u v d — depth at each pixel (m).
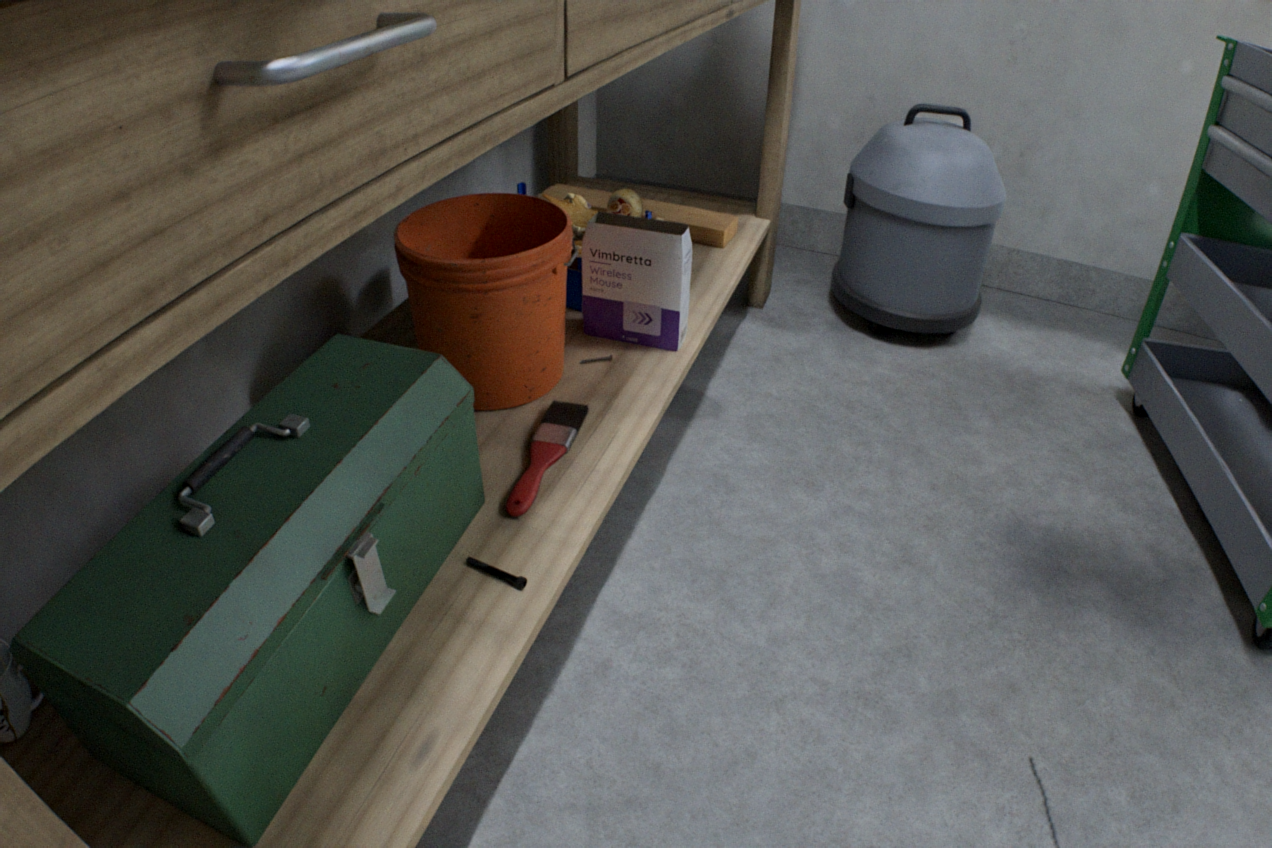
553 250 1.011
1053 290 1.925
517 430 1.065
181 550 0.588
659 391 1.151
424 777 0.649
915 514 1.273
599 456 1.027
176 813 0.588
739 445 1.409
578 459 1.021
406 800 0.629
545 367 1.104
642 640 1.055
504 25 0.475
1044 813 0.833
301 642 0.614
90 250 0.239
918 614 1.099
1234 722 0.915
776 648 1.049
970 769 0.889
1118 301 1.874
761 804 0.858
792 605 1.112
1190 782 0.847
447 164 0.456
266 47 0.295
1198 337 1.830
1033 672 1.008
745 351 1.667
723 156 2.039
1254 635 1.031
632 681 0.999
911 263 1.592
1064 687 0.985
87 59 0.217
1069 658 1.026
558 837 0.816
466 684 0.735
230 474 0.668
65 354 0.238
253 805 0.568
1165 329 1.853
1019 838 0.808
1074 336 1.791
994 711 0.959
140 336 0.270
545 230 1.141
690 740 0.929
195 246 0.288
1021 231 1.875
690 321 1.319
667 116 2.027
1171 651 1.026
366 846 0.589
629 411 1.109
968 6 1.632
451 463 0.838
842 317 1.806
